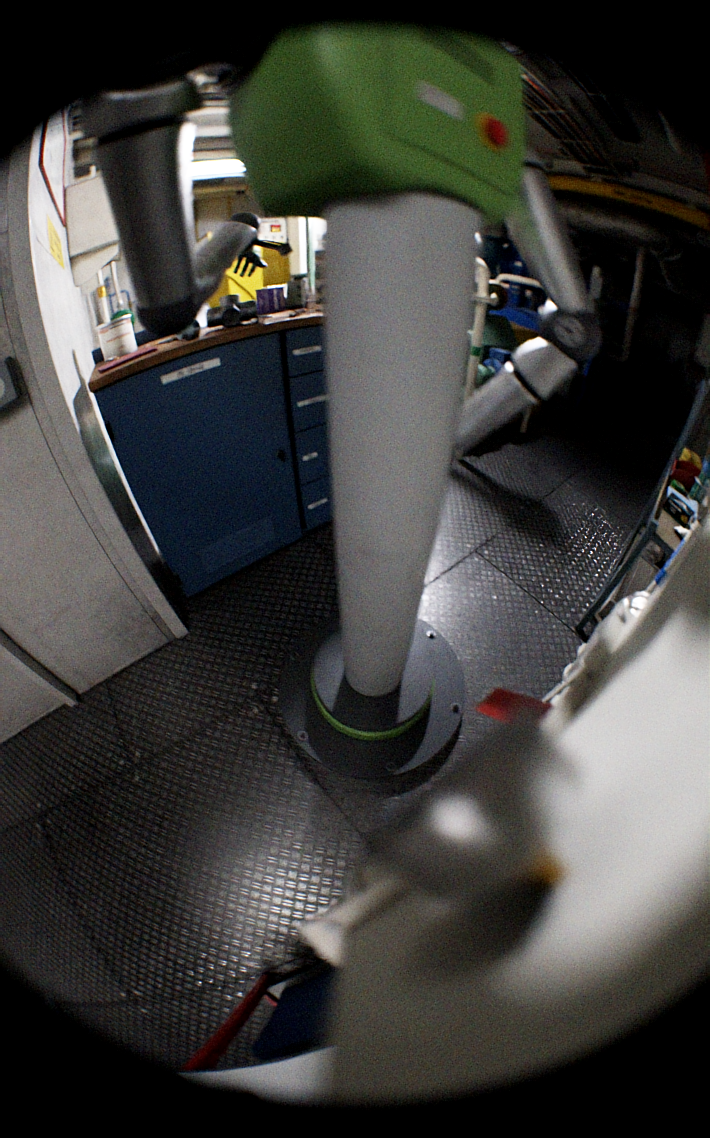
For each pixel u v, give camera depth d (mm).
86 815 579
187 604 1144
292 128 84
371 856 79
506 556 1319
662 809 55
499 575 1250
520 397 418
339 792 747
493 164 128
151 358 561
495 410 455
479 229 176
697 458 945
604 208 1065
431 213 152
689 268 1247
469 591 1198
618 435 2426
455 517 1478
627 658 228
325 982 299
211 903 492
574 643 1033
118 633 860
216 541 1023
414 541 417
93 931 302
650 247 1062
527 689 932
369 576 464
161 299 251
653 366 4715
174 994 231
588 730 190
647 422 2970
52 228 263
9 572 510
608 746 137
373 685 743
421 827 69
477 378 1653
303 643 1001
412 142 95
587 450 2086
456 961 57
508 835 62
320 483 1168
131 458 682
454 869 63
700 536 200
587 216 1219
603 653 299
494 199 162
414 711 770
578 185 881
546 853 74
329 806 719
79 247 524
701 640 108
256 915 488
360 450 329
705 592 134
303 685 909
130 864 516
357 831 674
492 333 1730
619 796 86
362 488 362
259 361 750
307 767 792
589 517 1523
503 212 179
